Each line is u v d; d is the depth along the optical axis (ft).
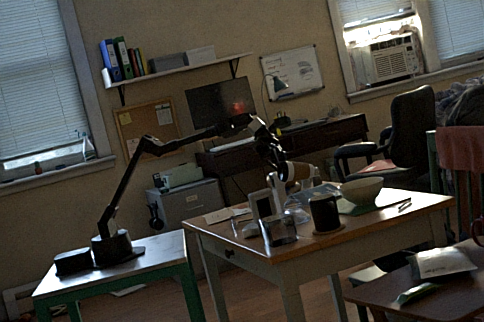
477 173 8.182
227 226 8.329
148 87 17.255
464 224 8.814
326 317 11.654
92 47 16.795
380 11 19.339
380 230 6.984
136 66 16.589
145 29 17.190
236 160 16.212
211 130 7.533
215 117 17.094
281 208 7.981
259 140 7.215
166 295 15.231
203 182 15.861
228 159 16.149
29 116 16.455
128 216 17.188
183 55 17.142
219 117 17.125
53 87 16.611
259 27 18.136
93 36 16.795
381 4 19.346
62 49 16.647
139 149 7.606
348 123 17.106
